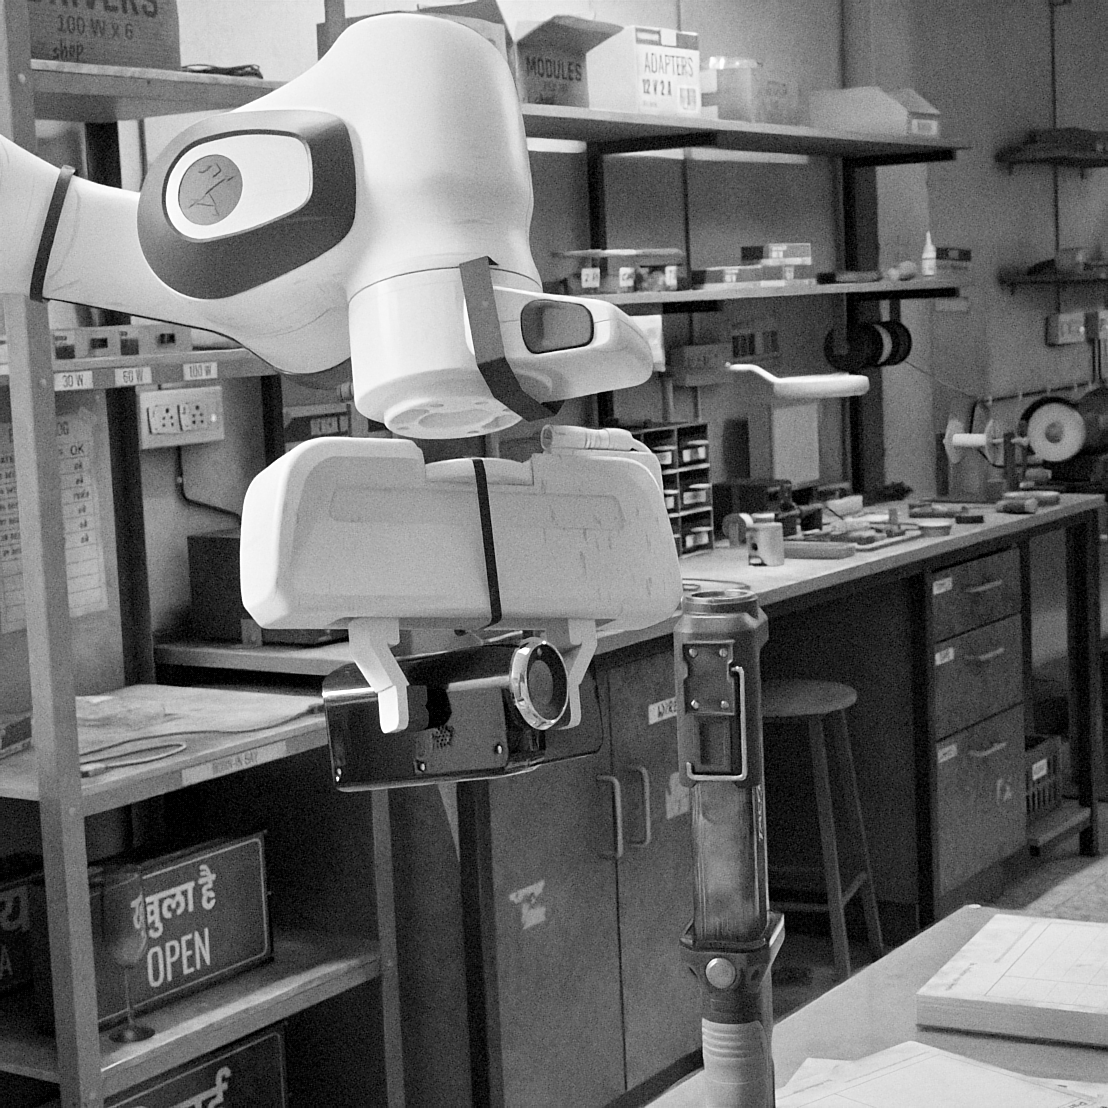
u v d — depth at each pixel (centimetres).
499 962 318.9
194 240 96.8
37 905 279.7
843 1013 152.8
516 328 94.0
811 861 460.5
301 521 90.5
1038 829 497.5
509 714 91.8
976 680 461.4
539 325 93.9
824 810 415.2
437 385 94.8
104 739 294.4
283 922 338.3
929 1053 138.6
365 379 95.7
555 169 434.7
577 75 389.0
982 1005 146.1
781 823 463.5
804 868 443.6
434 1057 324.5
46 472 258.4
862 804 452.3
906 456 554.2
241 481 360.4
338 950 313.8
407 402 95.3
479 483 93.9
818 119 507.3
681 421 433.5
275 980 301.0
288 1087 321.8
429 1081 325.5
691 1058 375.6
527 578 95.4
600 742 101.0
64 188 111.4
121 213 111.9
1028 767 499.8
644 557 98.7
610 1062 344.6
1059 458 561.8
